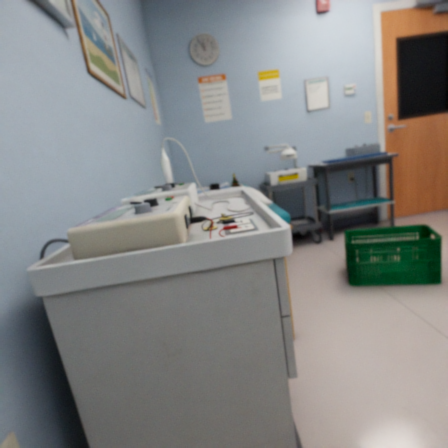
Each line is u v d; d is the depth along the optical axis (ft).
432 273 6.747
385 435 3.334
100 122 4.075
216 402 2.018
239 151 10.755
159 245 1.819
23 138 2.317
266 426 2.087
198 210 3.380
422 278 6.414
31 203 2.284
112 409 1.977
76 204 3.003
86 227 1.780
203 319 1.880
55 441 2.118
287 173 9.827
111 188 4.082
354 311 5.825
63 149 2.921
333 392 4.016
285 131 10.710
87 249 1.795
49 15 3.093
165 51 9.908
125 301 1.820
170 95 10.206
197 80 10.160
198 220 2.044
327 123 10.745
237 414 2.050
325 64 10.315
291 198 11.250
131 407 1.983
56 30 3.197
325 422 3.602
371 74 10.484
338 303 6.202
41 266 1.737
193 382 1.973
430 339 4.733
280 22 9.944
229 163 10.823
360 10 10.024
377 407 3.693
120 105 5.209
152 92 8.892
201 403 2.012
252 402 2.037
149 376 1.942
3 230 1.947
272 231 1.744
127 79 5.899
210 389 1.993
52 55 3.014
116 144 4.622
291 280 7.623
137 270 1.742
